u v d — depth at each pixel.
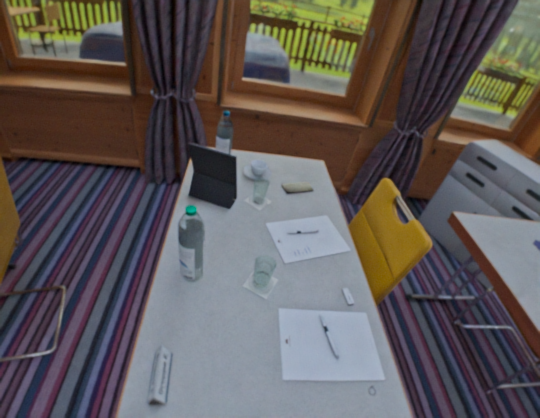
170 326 0.785
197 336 0.776
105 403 1.190
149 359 0.709
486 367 1.587
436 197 2.363
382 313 1.785
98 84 2.085
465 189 2.122
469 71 1.832
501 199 1.892
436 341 1.682
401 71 1.989
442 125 2.236
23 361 1.243
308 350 0.790
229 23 1.761
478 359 1.621
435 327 1.758
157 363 0.666
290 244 1.093
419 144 2.257
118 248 1.843
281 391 0.702
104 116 2.133
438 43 1.710
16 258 1.648
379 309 1.805
